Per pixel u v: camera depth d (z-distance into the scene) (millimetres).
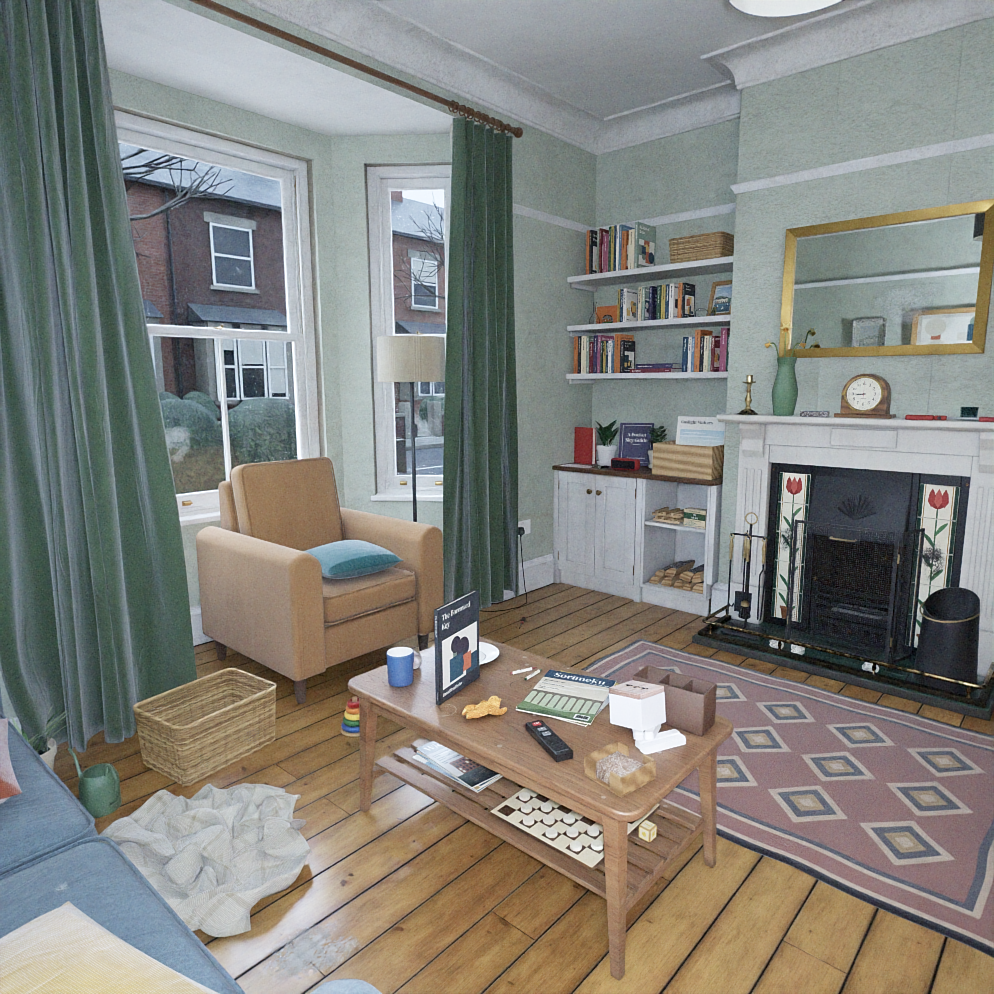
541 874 1841
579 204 4335
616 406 4544
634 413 4461
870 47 3029
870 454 3176
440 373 3614
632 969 1543
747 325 3550
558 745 1654
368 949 1599
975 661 2805
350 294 3876
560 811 1849
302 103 3308
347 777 2298
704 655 3311
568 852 1688
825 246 3244
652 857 1686
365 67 2932
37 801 1426
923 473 3079
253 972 1538
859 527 3063
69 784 2264
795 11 1669
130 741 2535
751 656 3269
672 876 1832
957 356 2967
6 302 2138
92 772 2155
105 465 2272
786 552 3537
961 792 2187
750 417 3393
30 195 2054
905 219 3004
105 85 2206
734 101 3772
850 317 3210
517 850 1936
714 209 3933
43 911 1120
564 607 4026
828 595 3419
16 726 2244
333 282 3858
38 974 849
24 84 2010
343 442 4013
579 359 4374
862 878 1810
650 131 4128
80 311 2185
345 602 2860
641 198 4246
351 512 3559
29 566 2255
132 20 2547
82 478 2234
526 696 1938
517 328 4011
